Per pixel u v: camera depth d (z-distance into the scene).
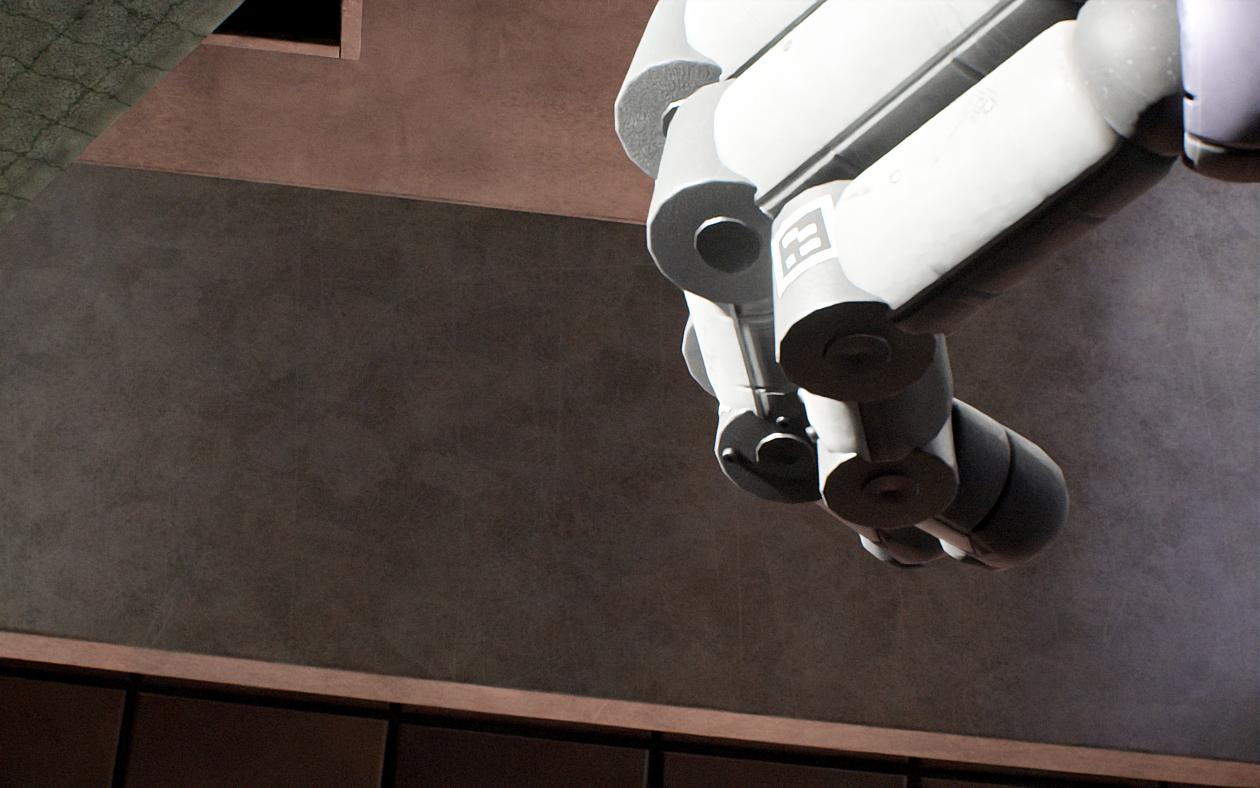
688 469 1.480
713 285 0.452
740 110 0.436
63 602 1.414
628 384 1.503
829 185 0.420
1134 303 1.555
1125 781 1.694
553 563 1.447
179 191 1.543
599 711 1.426
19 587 1.416
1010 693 1.429
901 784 1.682
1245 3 0.363
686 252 0.448
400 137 0.989
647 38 0.481
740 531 1.464
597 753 1.678
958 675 1.432
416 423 1.481
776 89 0.430
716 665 1.425
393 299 1.519
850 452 0.436
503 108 0.969
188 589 1.423
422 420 1.483
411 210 1.548
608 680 1.416
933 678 1.430
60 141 0.944
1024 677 1.434
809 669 1.428
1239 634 1.456
